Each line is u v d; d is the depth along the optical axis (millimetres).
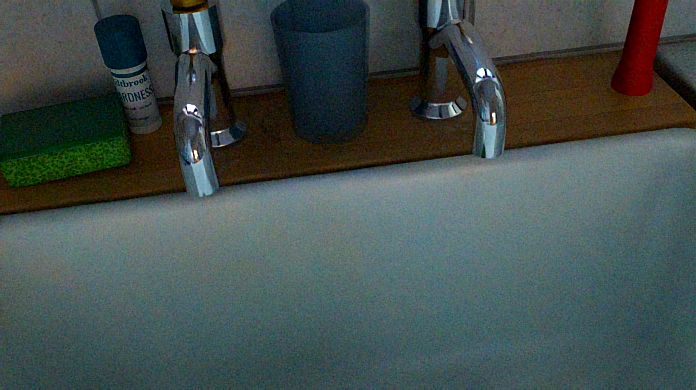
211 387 588
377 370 598
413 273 543
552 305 591
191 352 563
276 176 494
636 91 544
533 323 603
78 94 567
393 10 559
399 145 512
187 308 531
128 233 478
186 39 463
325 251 515
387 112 549
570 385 586
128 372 567
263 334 562
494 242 534
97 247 482
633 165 506
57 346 537
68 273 493
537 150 497
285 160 505
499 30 585
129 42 494
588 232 542
